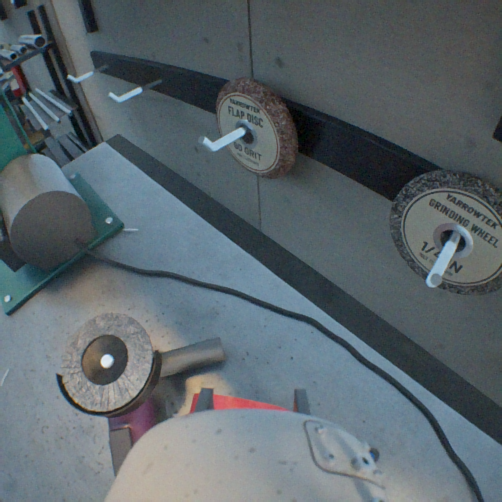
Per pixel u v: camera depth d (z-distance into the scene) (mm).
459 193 175
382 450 287
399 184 235
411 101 192
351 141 245
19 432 301
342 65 214
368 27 176
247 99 263
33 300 437
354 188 293
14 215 338
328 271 425
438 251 217
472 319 266
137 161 656
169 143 550
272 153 288
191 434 63
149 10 327
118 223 518
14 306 419
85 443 302
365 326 388
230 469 51
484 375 291
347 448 62
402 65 178
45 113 821
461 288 217
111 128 774
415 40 159
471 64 141
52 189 368
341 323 394
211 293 435
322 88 243
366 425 308
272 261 464
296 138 267
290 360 368
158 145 596
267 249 478
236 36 268
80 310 424
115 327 313
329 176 309
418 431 294
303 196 363
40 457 284
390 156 225
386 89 201
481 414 291
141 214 545
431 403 313
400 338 372
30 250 382
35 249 388
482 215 170
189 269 463
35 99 911
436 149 201
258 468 52
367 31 179
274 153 285
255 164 319
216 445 58
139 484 50
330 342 378
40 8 569
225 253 478
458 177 170
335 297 419
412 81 181
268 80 281
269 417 69
